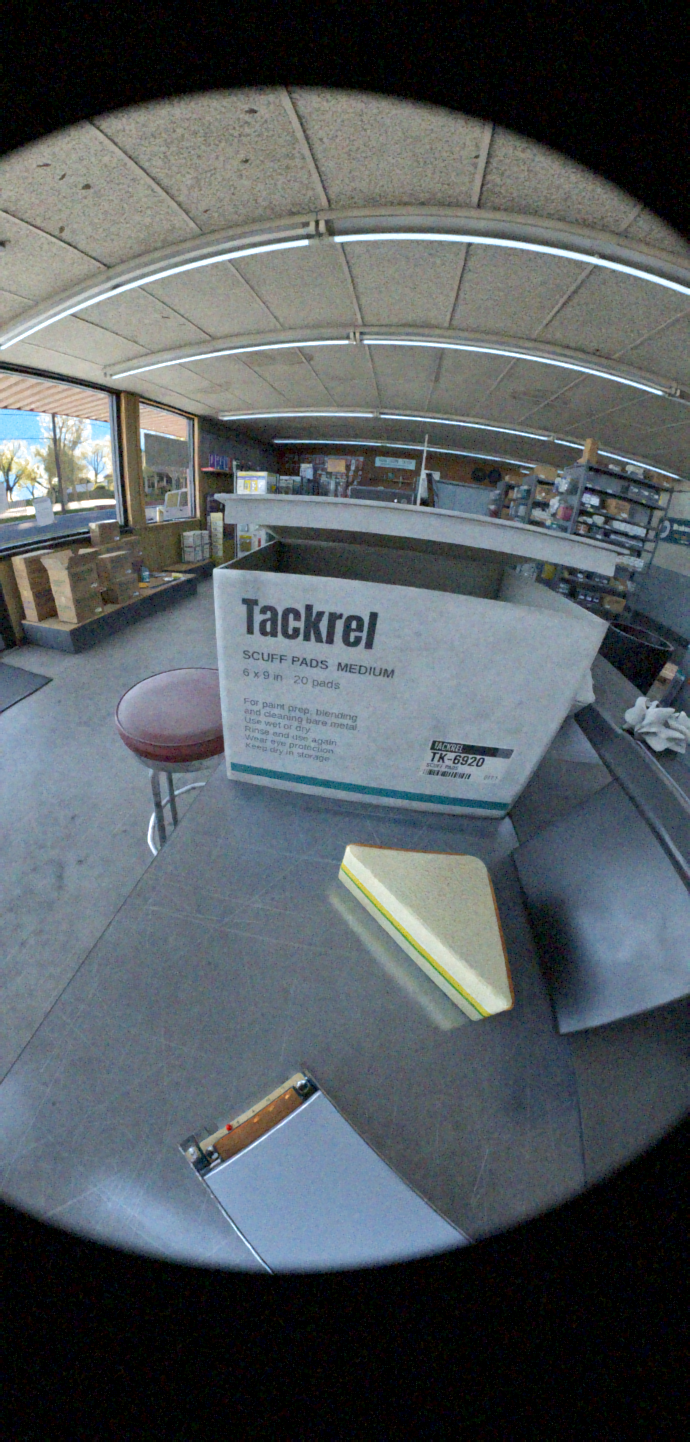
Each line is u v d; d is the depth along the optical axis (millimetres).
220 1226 56
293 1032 146
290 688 258
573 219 500
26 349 1725
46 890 1016
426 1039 138
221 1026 147
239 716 283
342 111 315
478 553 298
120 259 1014
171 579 4102
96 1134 86
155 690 831
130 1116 97
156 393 3349
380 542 333
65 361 2100
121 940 185
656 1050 93
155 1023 143
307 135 415
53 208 585
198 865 243
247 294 1461
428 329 1664
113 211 688
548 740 232
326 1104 96
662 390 1374
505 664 211
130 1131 91
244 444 6178
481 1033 136
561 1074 104
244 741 296
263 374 2884
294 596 221
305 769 298
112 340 1896
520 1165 68
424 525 188
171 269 1092
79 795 1437
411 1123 99
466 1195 62
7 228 603
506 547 181
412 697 240
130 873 1136
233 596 230
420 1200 55
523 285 994
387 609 212
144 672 2499
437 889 187
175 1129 96
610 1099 81
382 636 222
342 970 179
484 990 132
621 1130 64
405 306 1462
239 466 5801
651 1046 97
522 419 3098
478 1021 143
